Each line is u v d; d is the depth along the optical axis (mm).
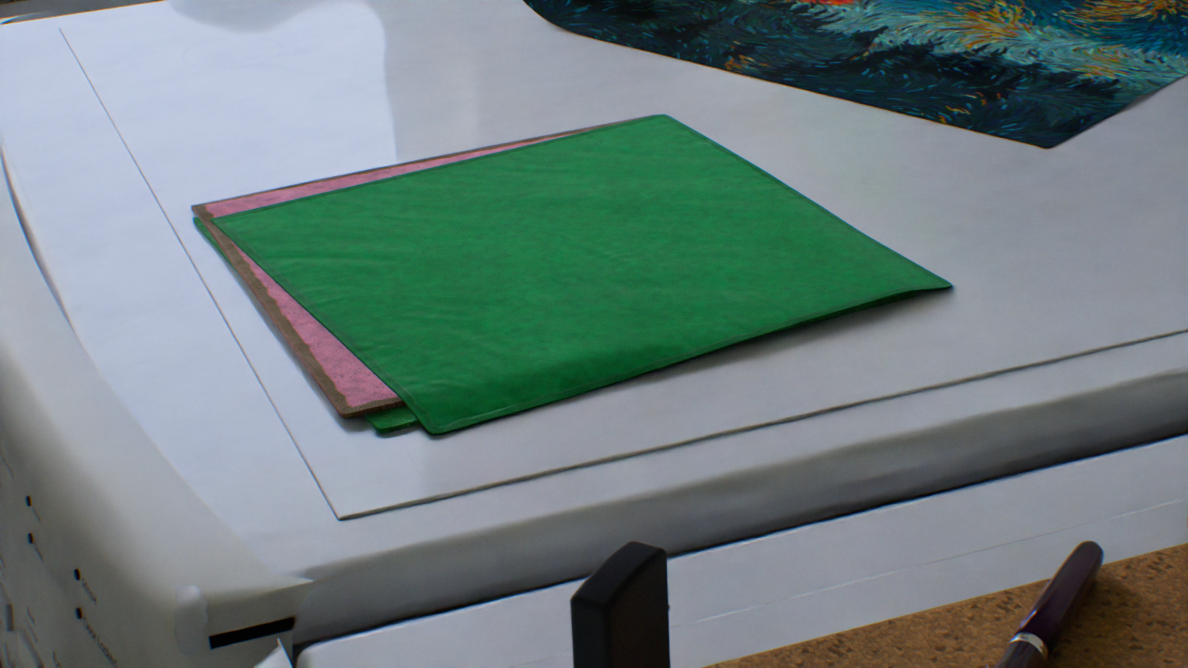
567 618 726
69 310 948
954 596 726
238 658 743
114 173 1088
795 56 1193
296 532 771
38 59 1253
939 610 710
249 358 894
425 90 1173
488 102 1152
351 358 879
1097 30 1207
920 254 955
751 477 795
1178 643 688
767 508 796
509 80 1181
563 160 1058
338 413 843
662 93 1152
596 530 775
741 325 888
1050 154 1052
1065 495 782
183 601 738
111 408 861
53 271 986
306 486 800
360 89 1179
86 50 1260
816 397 841
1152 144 1057
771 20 1246
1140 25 1211
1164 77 1138
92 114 1166
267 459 820
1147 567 727
